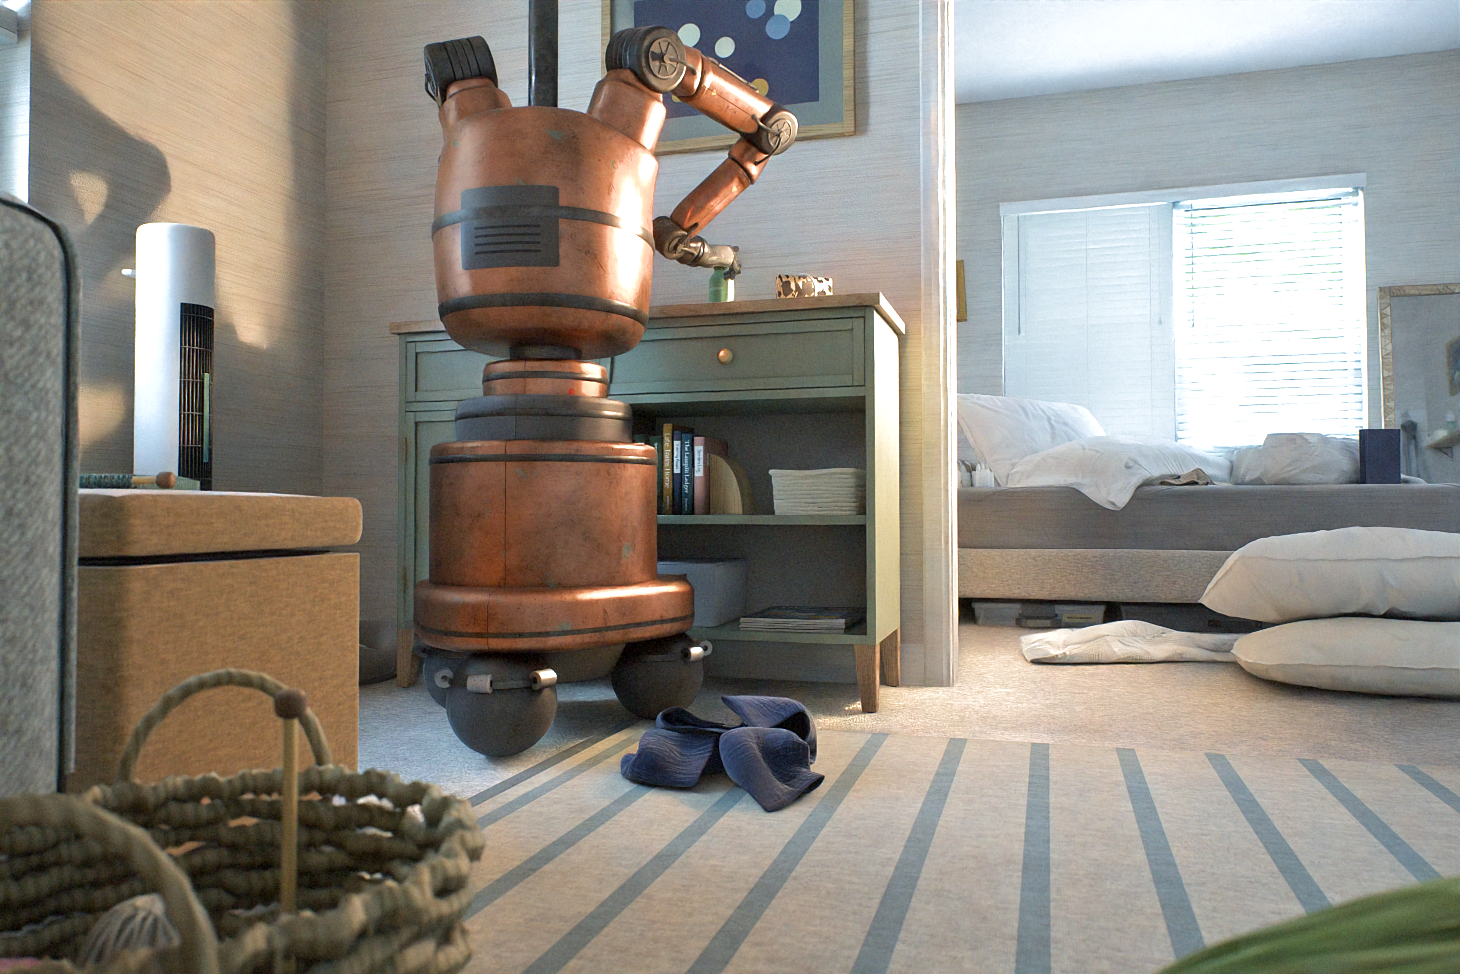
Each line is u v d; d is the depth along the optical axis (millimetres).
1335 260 5487
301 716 689
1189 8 4885
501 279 1659
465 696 1551
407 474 2274
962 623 3538
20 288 661
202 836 671
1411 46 5291
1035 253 5924
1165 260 5726
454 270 1693
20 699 658
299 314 2675
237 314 2469
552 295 1659
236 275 2468
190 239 1970
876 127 2354
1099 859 1132
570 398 1706
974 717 1934
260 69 2550
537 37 1814
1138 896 1024
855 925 954
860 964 872
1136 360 5762
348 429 2734
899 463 2319
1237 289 5624
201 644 1024
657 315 2099
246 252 2499
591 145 1692
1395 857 1137
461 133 1705
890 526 2164
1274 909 990
